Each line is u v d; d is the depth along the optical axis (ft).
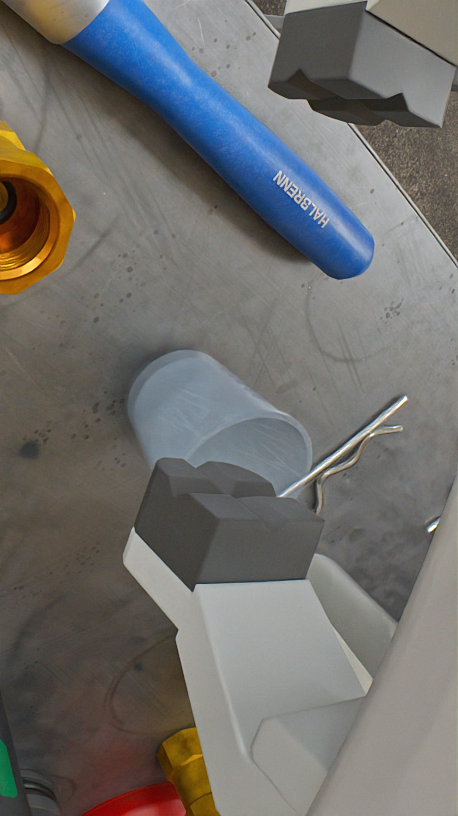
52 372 0.881
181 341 0.922
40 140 0.796
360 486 1.113
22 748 1.086
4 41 0.756
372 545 1.175
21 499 0.923
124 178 0.837
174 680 1.134
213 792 0.187
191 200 0.870
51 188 0.588
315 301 0.969
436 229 4.812
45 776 1.122
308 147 0.897
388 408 1.070
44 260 0.604
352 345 1.013
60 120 0.797
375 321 1.014
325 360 1.005
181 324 0.915
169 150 0.843
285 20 0.288
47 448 0.911
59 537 0.960
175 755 1.150
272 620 0.235
